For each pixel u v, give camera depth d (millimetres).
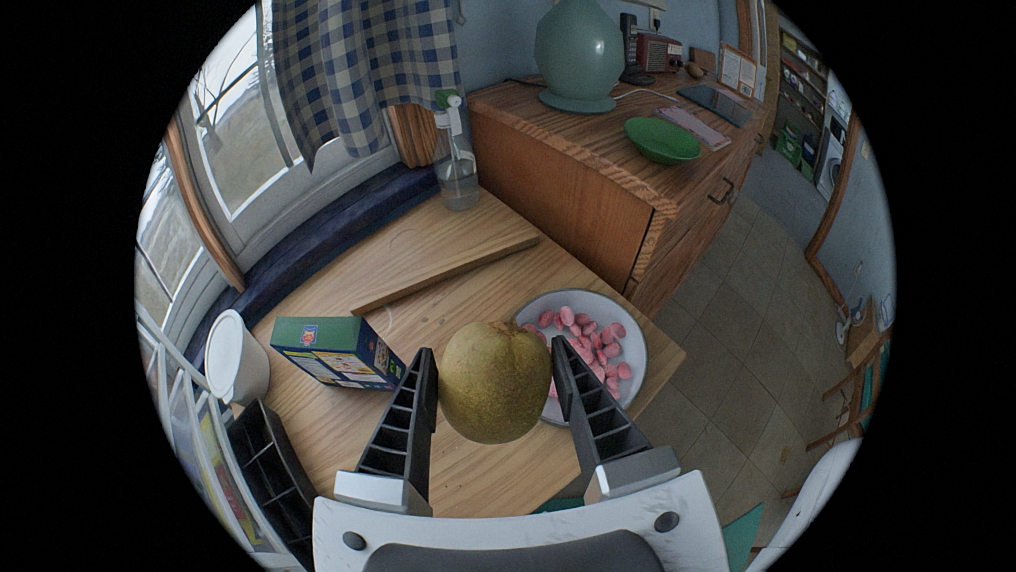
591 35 305
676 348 376
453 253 484
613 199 398
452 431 332
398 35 313
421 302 435
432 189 623
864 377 345
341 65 220
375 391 360
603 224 445
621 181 349
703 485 50
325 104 329
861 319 655
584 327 382
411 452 83
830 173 1464
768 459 725
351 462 301
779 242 1396
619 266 470
